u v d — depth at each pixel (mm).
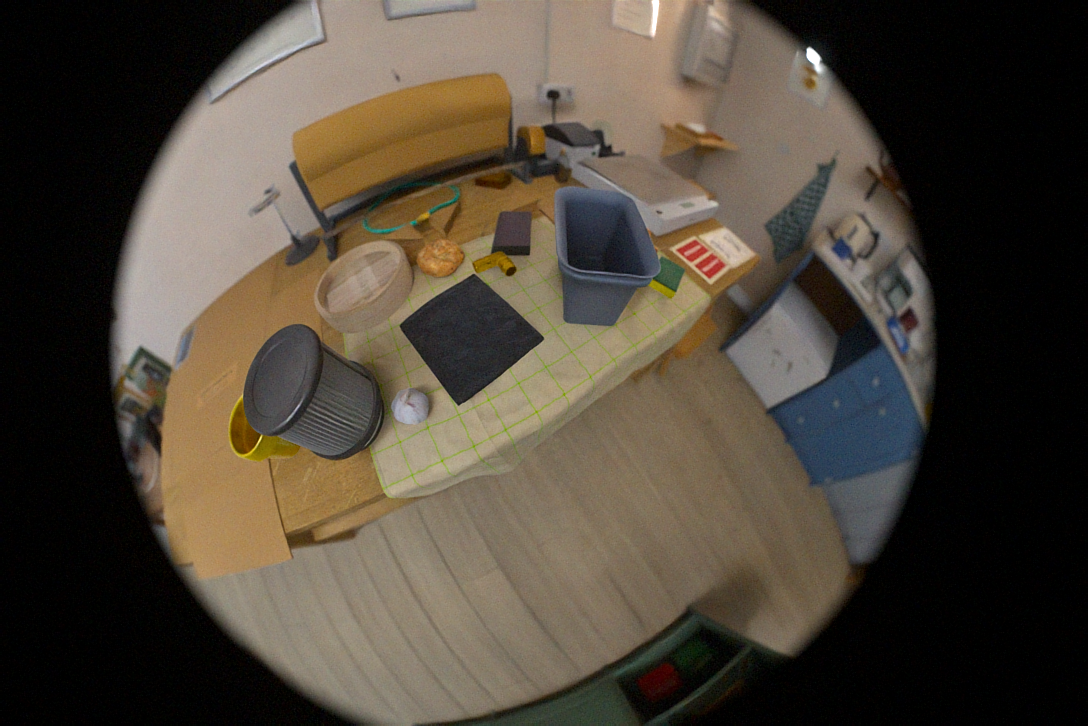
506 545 926
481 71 500
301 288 478
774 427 1109
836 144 441
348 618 661
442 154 509
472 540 935
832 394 710
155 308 313
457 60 444
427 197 640
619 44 520
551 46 488
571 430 1183
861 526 479
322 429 225
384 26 275
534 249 507
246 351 394
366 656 554
